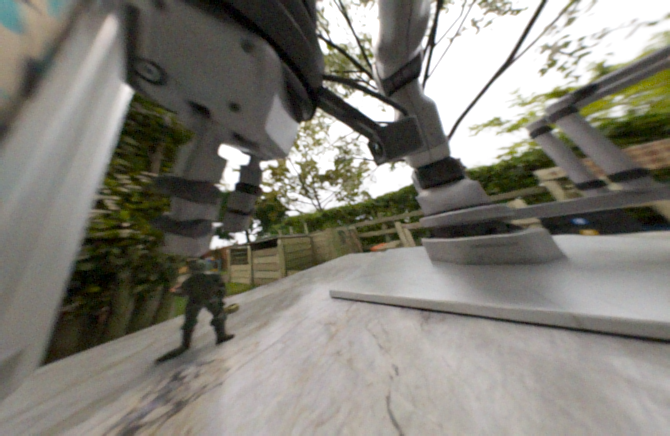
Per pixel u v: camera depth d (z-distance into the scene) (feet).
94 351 0.394
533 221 2.833
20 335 0.305
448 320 0.310
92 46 0.559
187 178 0.189
